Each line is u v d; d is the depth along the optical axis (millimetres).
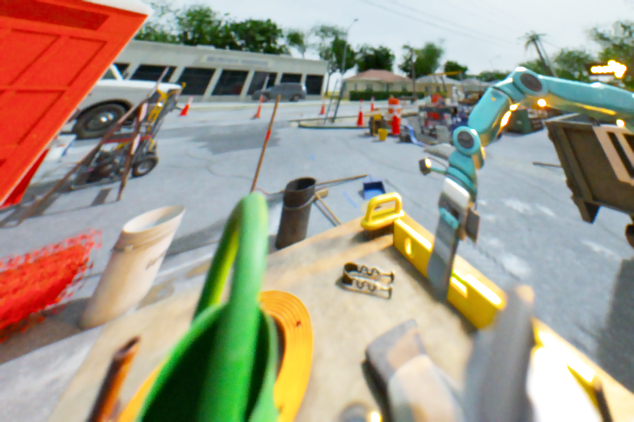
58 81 1517
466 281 366
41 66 1475
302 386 254
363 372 280
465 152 400
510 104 485
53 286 991
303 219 1531
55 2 1593
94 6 1752
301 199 1560
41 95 1447
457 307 364
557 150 1217
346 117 9010
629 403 255
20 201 1930
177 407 173
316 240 526
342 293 389
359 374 278
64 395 256
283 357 295
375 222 550
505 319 90
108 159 2421
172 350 157
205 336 182
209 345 186
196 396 181
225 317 136
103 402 187
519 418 67
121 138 2535
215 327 186
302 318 330
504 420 66
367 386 267
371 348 295
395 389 250
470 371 89
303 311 341
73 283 1084
